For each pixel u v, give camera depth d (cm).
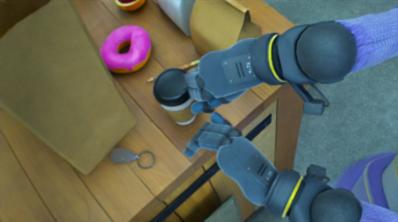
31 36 37.5
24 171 59.1
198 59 73.4
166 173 61.9
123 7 74.7
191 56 73.6
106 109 56.9
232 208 91.8
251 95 70.4
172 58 73.1
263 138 89.8
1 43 34.3
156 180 61.2
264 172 49.4
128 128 64.5
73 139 53.0
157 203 62.0
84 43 44.8
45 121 45.6
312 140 166.0
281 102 83.2
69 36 42.0
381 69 186.5
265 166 50.1
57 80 44.7
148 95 68.8
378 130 170.4
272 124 88.2
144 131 65.3
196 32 66.9
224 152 48.2
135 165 62.1
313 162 161.1
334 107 174.6
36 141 62.1
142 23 76.9
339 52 43.2
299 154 162.5
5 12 54.8
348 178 140.6
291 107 91.0
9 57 36.0
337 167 160.7
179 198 71.9
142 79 70.4
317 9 202.3
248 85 50.6
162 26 76.8
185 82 54.1
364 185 116.3
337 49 43.0
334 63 43.4
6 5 54.4
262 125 81.9
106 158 62.1
